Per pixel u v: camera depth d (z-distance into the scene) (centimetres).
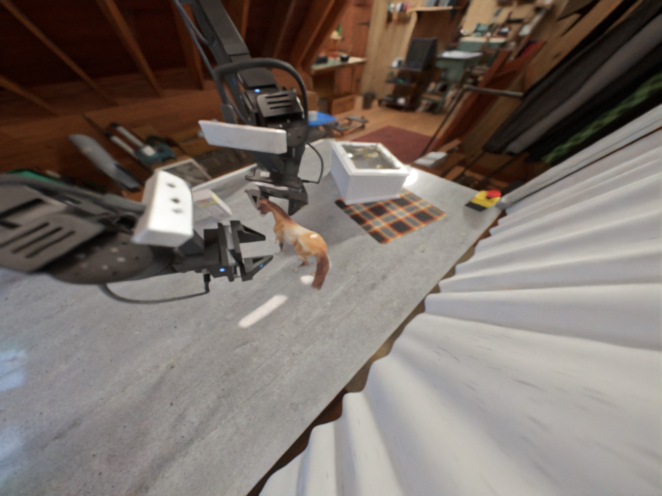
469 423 15.3
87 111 145.2
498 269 32.2
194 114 189.4
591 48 66.6
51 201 14.4
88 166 170.3
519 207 54.3
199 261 19.5
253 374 33.3
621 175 29.7
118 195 174.9
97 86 128.0
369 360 85.8
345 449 22.7
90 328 39.1
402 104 293.4
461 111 155.0
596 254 20.1
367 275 45.4
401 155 209.6
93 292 44.4
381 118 287.6
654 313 12.1
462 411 16.5
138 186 156.2
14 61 105.6
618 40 63.4
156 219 10.3
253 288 44.0
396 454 17.5
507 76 156.1
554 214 33.8
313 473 21.1
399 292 42.5
